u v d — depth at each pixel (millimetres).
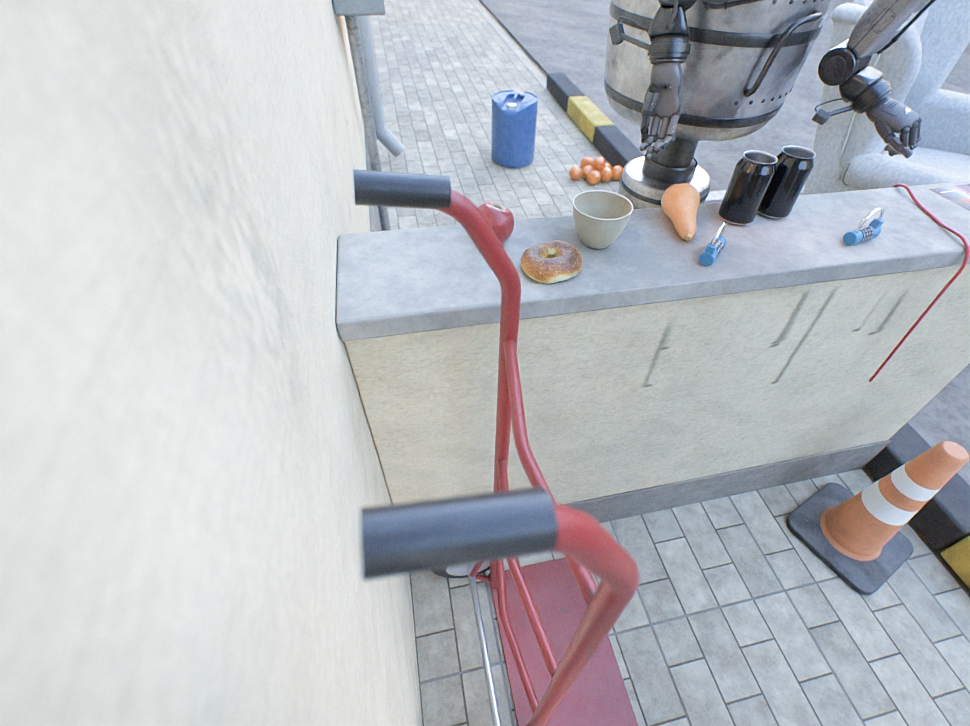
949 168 2323
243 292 326
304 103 691
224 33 366
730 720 1114
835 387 1174
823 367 1094
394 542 206
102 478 162
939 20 2346
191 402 231
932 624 1274
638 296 769
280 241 443
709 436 1211
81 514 151
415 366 798
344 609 487
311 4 947
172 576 195
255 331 339
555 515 228
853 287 908
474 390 876
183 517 210
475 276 760
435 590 1289
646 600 1290
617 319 826
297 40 710
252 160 391
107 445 167
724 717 1118
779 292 870
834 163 1962
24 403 135
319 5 1098
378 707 593
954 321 1078
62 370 151
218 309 280
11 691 119
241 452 283
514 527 221
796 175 850
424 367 805
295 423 406
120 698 156
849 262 829
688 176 1141
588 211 842
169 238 233
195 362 241
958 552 1350
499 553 222
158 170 232
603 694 1135
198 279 259
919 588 1338
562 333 820
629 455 1189
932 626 1271
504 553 222
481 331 774
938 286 967
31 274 144
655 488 1346
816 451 1433
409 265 774
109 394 172
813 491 1538
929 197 1008
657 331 872
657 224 892
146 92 231
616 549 285
